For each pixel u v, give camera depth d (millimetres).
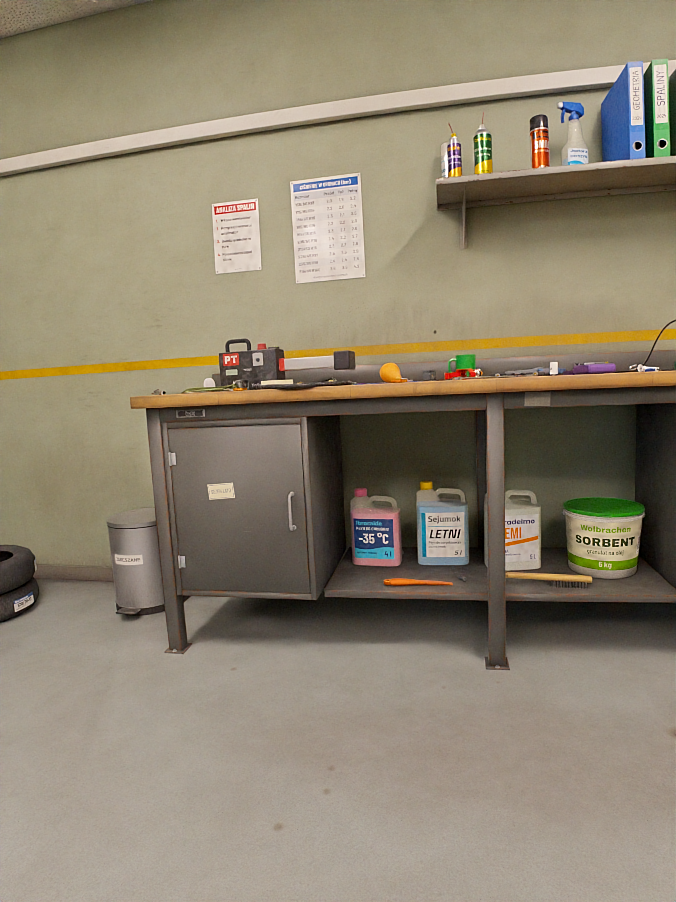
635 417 2104
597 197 2026
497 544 1630
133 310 2443
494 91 2007
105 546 2631
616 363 2070
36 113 2410
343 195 2201
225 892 946
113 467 2565
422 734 1378
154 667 1788
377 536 2004
